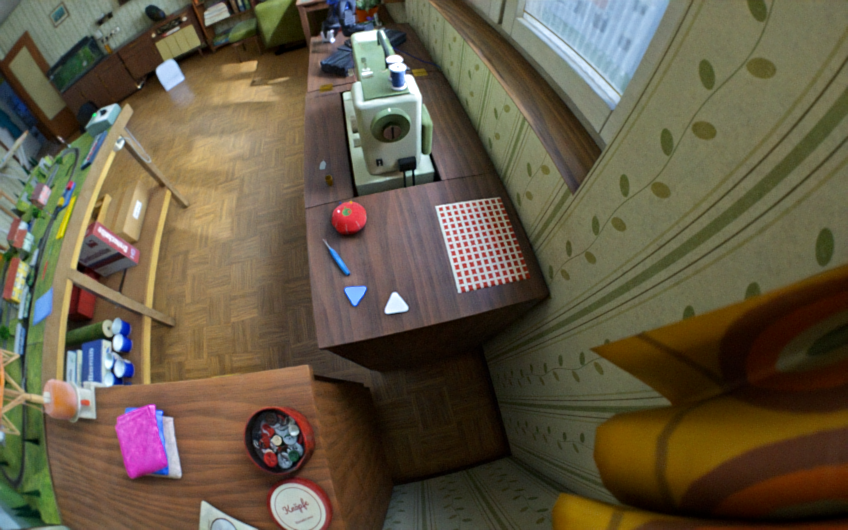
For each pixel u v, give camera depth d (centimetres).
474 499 69.0
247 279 137.3
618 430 12.0
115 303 87.0
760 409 5.7
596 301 42.0
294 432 39.1
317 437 41.7
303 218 151.8
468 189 66.0
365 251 59.5
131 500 30.8
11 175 127.6
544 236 54.8
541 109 51.2
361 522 45.8
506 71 56.7
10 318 42.2
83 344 86.7
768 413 5.2
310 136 73.5
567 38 43.3
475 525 52.8
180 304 130.6
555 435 62.4
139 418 35.6
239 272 138.8
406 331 53.6
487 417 113.8
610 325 39.2
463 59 68.4
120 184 170.0
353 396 77.8
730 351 9.4
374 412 103.9
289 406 43.5
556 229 49.9
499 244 60.4
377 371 121.5
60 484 25.4
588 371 46.5
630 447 10.7
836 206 6.5
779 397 5.3
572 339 50.9
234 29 207.4
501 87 54.6
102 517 26.1
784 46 6.3
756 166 13.4
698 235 21.7
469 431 111.5
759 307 6.2
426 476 101.8
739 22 9.0
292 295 134.5
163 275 137.2
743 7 7.8
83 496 26.8
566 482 57.3
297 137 177.9
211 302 131.8
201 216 153.4
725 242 18.5
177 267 139.4
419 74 85.8
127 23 169.6
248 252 143.5
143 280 109.6
